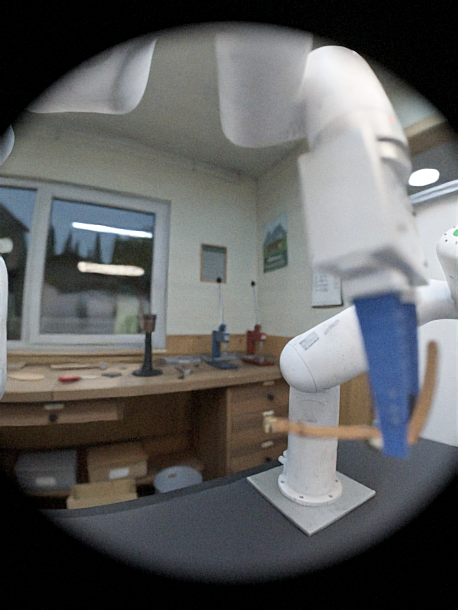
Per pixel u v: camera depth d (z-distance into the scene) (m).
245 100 0.188
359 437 0.152
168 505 0.411
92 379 1.062
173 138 1.636
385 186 0.119
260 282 2.035
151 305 1.725
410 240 0.148
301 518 0.370
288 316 1.714
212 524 0.369
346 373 0.352
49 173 1.399
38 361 1.306
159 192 1.736
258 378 1.291
